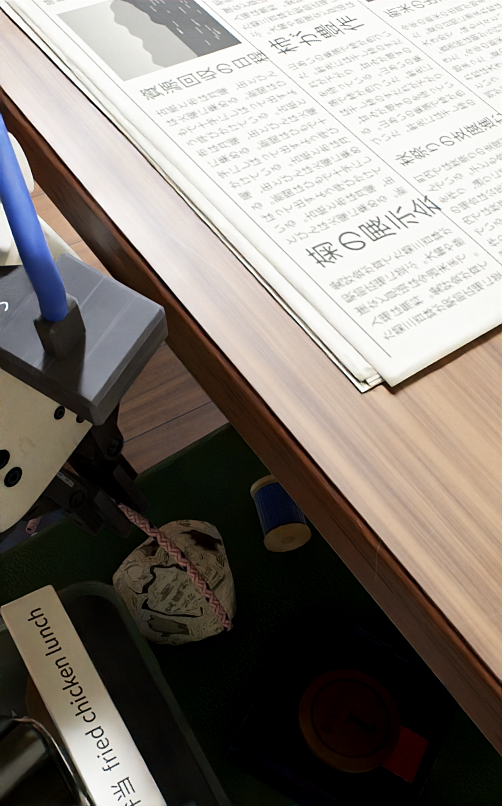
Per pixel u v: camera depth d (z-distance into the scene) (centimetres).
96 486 43.5
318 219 36.6
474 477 31.0
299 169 38.1
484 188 39.1
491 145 40.8
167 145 37.8
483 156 40.3
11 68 39.5
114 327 28.3
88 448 43.4
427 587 28.5
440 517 30.0
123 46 41.1
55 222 136.5
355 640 55.7
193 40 42.0
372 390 32.5
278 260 35.0
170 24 42.5
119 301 28.6
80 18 41.8
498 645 27.7
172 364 124.9
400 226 37.1
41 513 41.8
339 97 41.2
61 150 37.1
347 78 42.0
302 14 44.4
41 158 37.8
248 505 61.6
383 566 29.3
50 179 37.9
